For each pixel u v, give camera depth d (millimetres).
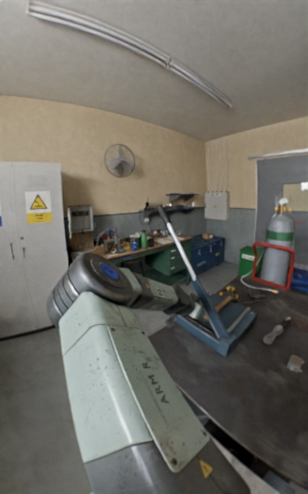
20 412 638
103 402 77
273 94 1512
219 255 3169
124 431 58
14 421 563
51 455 420
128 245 2151
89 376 98
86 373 101
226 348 449
